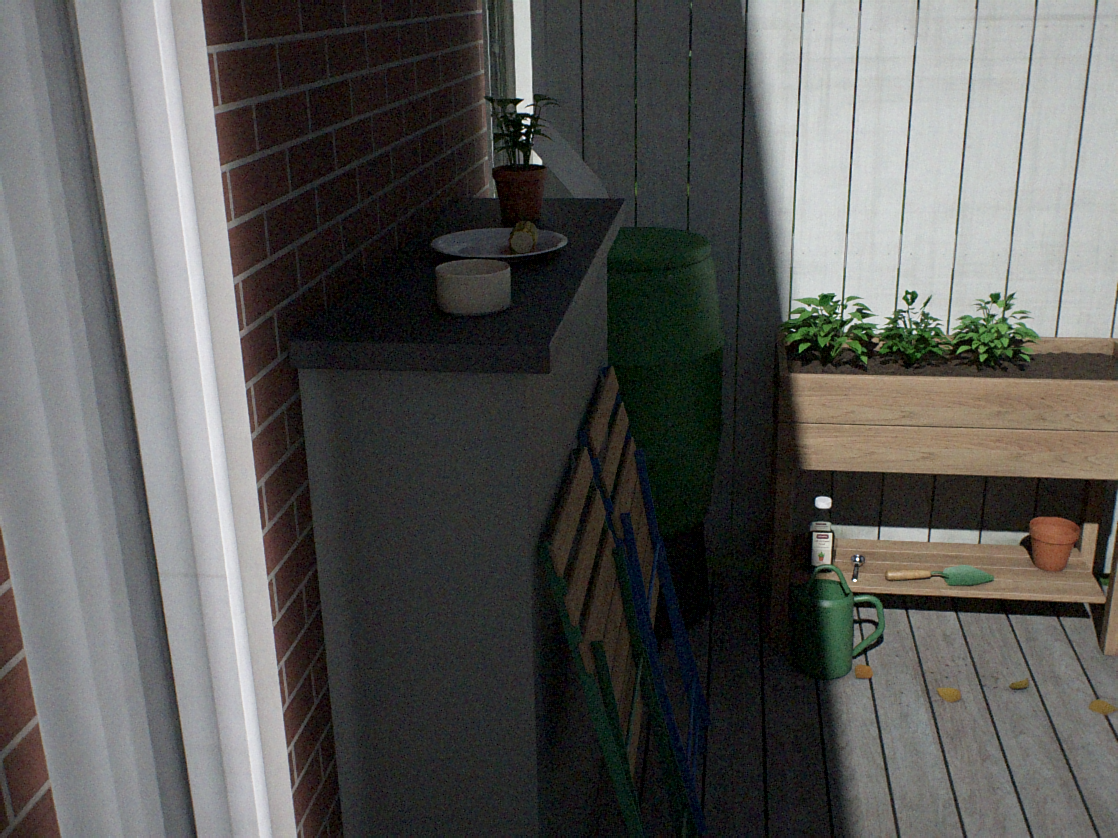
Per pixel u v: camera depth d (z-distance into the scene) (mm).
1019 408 3055
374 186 2029
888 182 3339
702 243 3167
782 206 3400
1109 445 3056
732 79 3303
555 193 3474
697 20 3264
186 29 1372
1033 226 3326
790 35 3245
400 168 2183
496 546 1743
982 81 3219
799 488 3677
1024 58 3186
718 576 3752
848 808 2699
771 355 3549
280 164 1609
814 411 3131
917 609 3534
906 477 3619
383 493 1739
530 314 1749
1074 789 2746
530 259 2091
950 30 3187
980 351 3172
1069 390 3023
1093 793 2731
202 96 1395
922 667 3247
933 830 2625
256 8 1515
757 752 2900
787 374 3116
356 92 1920
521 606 1771
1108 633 3252
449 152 2551
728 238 3451
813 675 3195
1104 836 2596
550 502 1925
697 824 2509
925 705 3072
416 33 2265
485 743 1860
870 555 3512
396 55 2138
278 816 1734
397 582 1785
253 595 1614
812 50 3250
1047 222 3318
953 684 3159
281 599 1656
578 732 2389
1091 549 3510
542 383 1809
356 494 1745
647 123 3373
